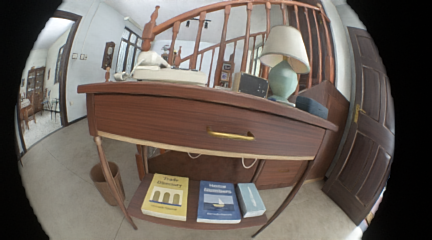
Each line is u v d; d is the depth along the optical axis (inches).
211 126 9.09
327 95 24.90
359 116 16.46
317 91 24.68
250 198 21.07
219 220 16.76
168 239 17.38
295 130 9.39
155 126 8.98
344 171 21.94
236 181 33.76
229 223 17.15
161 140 9.38
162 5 65.68
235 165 31.66
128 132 9.09
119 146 47.26
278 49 12.35
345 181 19.97
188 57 54.47
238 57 178.09
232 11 72.06
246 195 21.90
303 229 17.30
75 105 54.71
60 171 18.32
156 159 30.54
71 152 29.99
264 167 32.45
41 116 40.29
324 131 9.59
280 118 8.98
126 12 62.94
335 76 23.40
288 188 36.08
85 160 30.61
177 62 54.92
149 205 16.69
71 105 49.33
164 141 9.42
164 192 20.46
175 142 9.46
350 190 15.69
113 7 45.14
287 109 7.84
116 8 49.00
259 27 88.26
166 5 66.57
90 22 33.51
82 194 17.91
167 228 20.09
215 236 19.80
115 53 87.78
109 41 70.26
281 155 10.31
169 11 78.27
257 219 17.77
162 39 161.49
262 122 9.06
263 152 10.01
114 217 17.62
